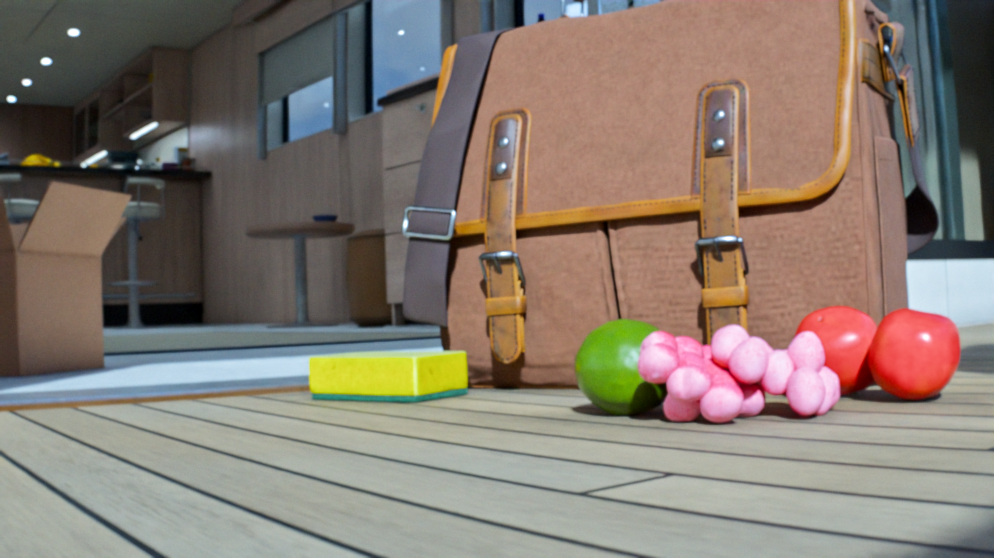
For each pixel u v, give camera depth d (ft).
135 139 25.497
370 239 13.053
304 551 0.993
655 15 2.764
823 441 1.630
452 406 2.475
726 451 1.585
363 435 1.943
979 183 7.902
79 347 4.390
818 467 1.388
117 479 1.419
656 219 2.641
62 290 4.278
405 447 1.763
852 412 1.993
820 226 2.478
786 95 2.527
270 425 2.136
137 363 4.985
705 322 2.589
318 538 1.053
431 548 1.006
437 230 2.868
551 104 2.839
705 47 2.669
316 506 1.232
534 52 2.915
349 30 16.724
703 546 0.977
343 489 1.352
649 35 2.760
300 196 17.985
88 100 26.150
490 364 2.909
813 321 2.287
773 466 1.420
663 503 1.200
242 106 20.068
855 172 2.462
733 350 1.959
